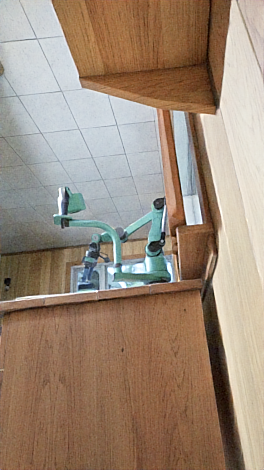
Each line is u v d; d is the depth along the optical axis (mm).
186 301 746
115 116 1966
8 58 1534
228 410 730
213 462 609
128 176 2604
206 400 655
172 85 452
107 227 934
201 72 462
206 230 596
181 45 435
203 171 668
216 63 403
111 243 3880
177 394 661
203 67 467
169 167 586
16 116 1876
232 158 378
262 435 390
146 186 2782
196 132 712
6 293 3661
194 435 629
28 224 3207
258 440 419
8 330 729
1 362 701
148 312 737
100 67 452
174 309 739
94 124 2010
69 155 2266
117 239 927
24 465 616
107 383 674
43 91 1734
